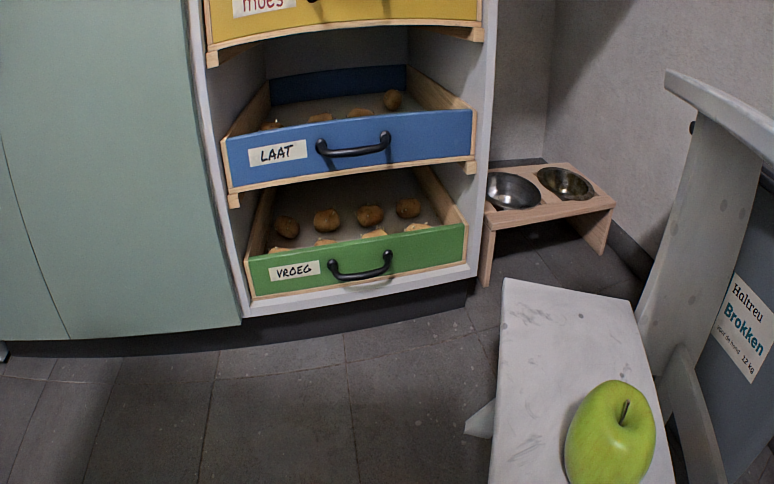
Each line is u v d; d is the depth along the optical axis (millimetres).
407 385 611
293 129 496
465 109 556
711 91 179
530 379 307
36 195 355
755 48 348
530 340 345
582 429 202
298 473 473
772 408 224
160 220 456
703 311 303
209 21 396
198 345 639
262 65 861
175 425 504
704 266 284
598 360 313
